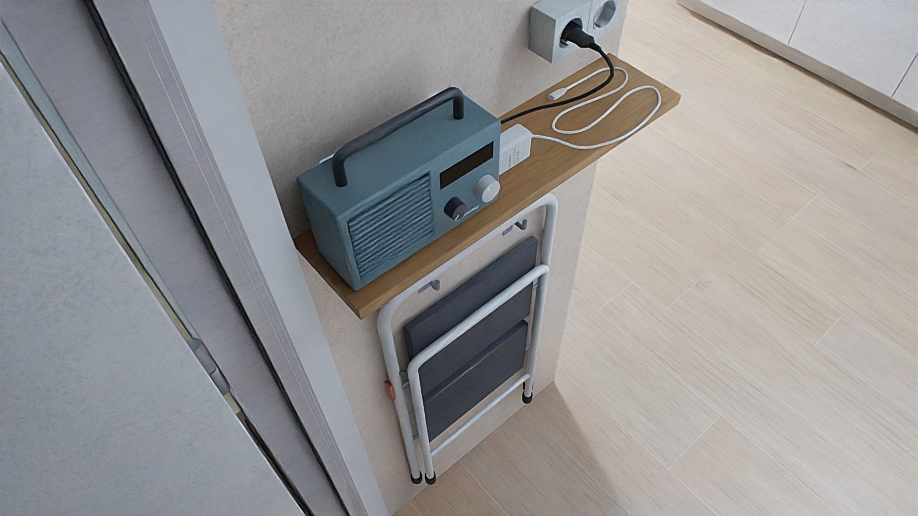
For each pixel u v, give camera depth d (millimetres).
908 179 2290
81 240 398
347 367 1023
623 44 2814
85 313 433
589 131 862
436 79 757
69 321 428
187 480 636
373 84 696
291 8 574
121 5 365
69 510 544
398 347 1095
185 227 508
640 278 2044
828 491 1622
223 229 521
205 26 446
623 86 916
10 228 362
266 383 711
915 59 2269
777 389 1800
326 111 675
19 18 344
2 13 337
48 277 398
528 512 1610
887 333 1902
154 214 481
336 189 631
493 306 1142
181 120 455
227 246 535
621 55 2765
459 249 755
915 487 1621
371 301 701
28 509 509
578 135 857
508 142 789
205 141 492
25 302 397
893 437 1705
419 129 682
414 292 1020
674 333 1919
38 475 494
